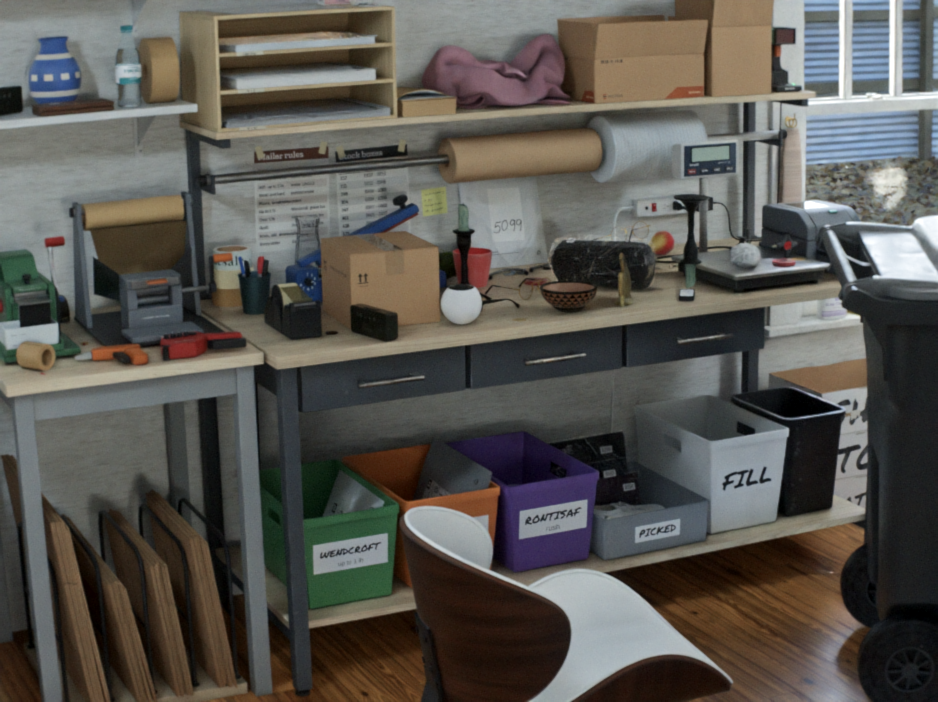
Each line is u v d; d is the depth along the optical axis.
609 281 4.920
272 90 4.554
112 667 4.603
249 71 4.674
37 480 4.137
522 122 5.267
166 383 4.233
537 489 4.773
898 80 5.954
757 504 5.131
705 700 4.450
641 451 5.368
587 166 5.122
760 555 5.436
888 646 4.280
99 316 4.635
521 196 5.253
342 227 5.093
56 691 4.267
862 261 4.543
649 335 4.726
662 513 4.949
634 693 3.109
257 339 4.427
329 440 5.220
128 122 4.758
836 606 5.024
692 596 5.129
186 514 4.993
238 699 4.493
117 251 4.495
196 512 4.667
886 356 4.113
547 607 3.000
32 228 4.706
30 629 4.715
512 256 5.239
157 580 4.333
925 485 4.143
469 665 3.088
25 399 4.084
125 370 4.158
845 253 4.645
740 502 5.101
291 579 4.426
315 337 4.435
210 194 4.904
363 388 4.403
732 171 5.174
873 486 4.594
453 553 3.040
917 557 4.203
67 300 4.791
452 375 4.500
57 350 4.255
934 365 4.040
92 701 4.316
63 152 4.698
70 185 4.726
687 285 4.889
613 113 5.392
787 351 5.860
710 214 5.617
